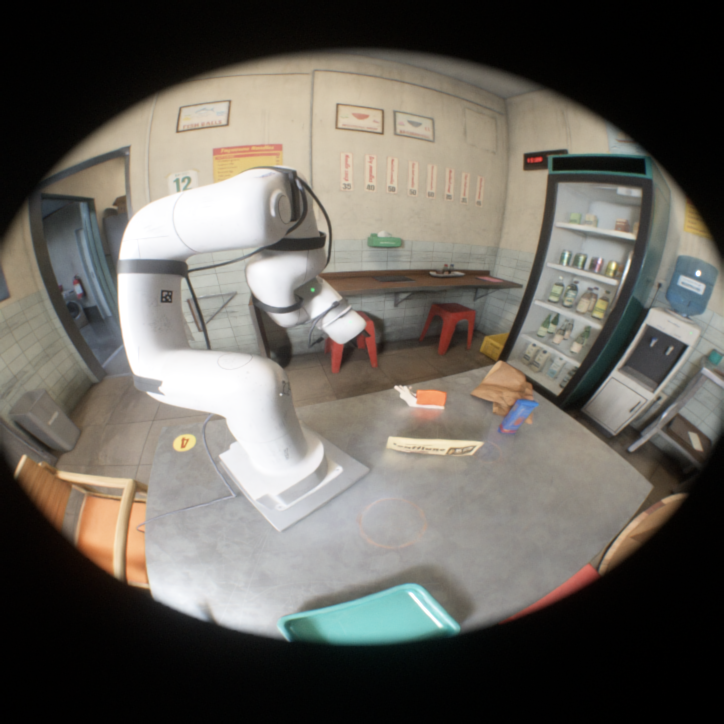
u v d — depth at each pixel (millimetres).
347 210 1407
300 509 285
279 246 261
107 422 1112
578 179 679
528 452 378
